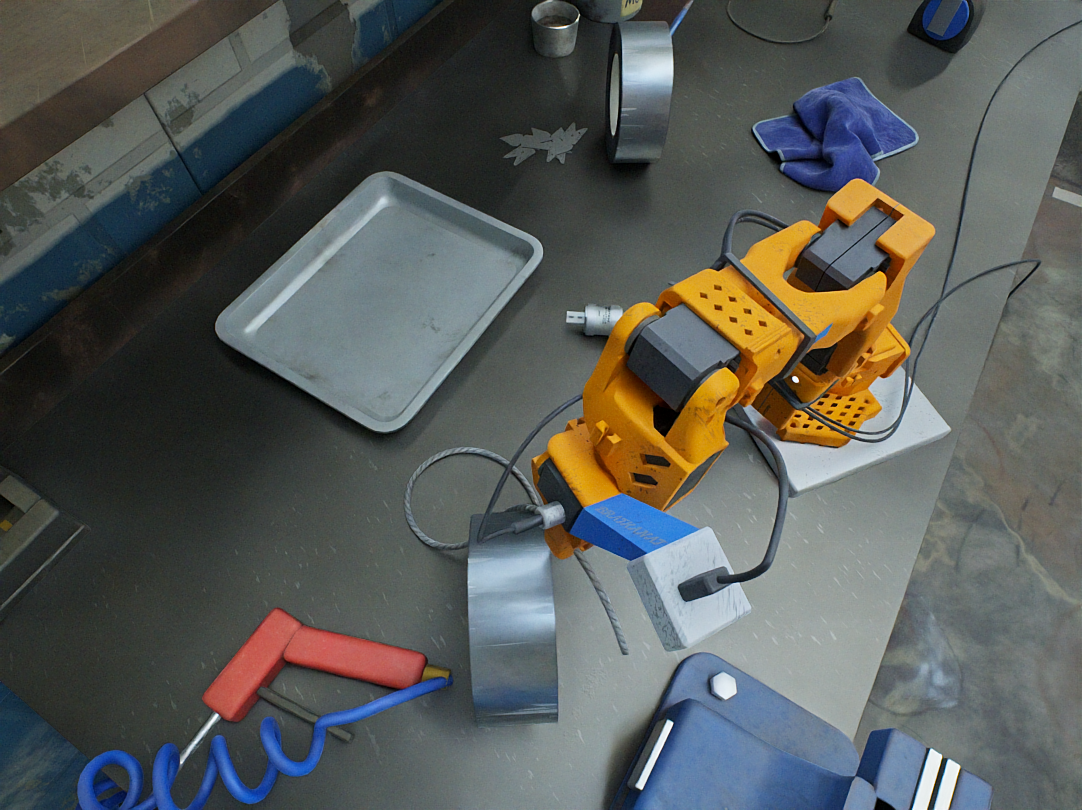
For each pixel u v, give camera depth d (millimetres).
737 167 719
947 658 1309
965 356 599
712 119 758
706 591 224
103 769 434
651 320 260
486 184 704
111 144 525
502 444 553
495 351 599
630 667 467
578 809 425
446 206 658
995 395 1608
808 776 352
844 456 532
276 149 644
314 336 604
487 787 431
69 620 481
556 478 305
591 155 728
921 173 716
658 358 253
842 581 498
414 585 495
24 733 760
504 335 608
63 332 543
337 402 543
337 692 458
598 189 702
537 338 606
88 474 537
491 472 540
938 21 806
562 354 598
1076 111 2136
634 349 261
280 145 646
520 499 529
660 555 241
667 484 271
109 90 343
